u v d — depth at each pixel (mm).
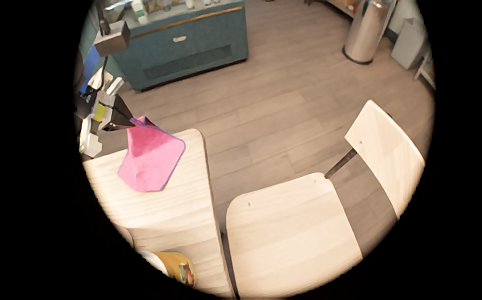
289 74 1593
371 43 1470
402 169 291
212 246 251
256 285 387
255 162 1082
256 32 2126
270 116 1304
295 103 1368
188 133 393
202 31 1348
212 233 264
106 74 293
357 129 392
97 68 1326
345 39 1931
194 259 238
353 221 820
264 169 1050
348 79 1507
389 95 1357
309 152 1101
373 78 1498
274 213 511
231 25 1401
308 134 1185
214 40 1438
